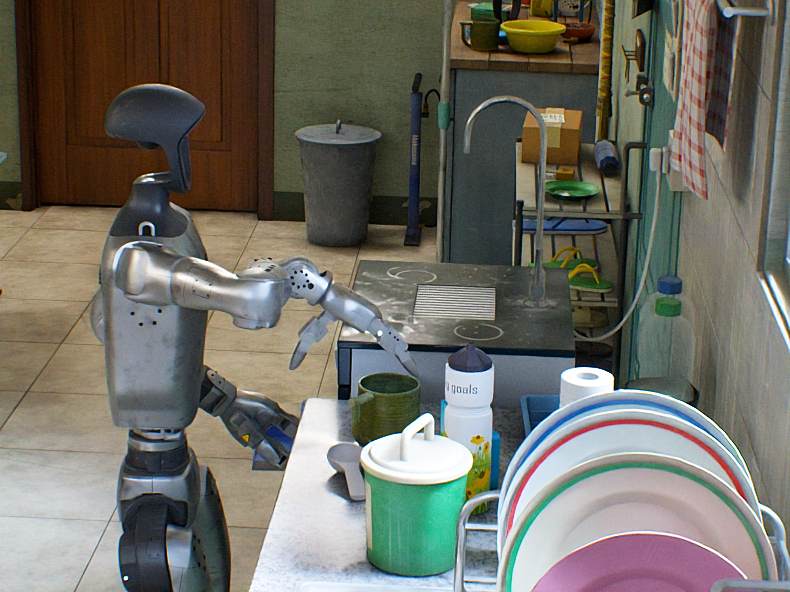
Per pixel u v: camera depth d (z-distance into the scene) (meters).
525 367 2.768
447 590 2.173
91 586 3.992
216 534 2.841
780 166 2.174
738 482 1.445
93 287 5.997
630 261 4.384
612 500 1.380
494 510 2.399
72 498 4.424
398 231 6.718
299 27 6.604
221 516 2.859
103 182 6.900
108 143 6.867
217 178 6.871
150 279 2.440
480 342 2.779
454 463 2.192
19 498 4.417
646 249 3.993
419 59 6.613
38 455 4.668
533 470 1.453
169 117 2.519
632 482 1.371
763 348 2.142
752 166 2.292
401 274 3.098
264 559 2.246
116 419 2.630
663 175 3.657
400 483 2.171
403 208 6.777
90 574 4.046
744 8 2.169
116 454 4.687
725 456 1.445
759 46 2.273
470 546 2.295
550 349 2.757
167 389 2.589
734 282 2.419
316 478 2.483
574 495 1.373
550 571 1.288
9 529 4.252
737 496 1.362
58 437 4.783
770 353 2.085
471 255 5.605
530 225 4.904
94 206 6.941
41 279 6.065
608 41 5.030
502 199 5.549
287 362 5.366
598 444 1.455
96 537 4.223
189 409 2.629
